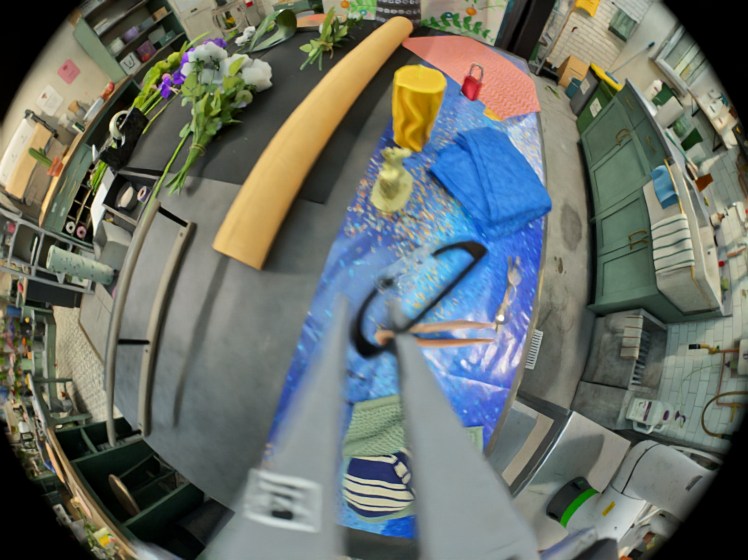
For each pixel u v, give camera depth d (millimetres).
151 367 275
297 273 306
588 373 978
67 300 1032
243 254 249
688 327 458
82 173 743
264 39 488
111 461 481
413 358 76
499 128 354
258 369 280
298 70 410
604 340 922
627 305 791
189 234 322
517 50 443
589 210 1257
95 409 983
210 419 263
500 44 585
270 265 310
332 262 307
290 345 287
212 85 346
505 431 782
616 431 735
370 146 346
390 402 263
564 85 1602
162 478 664
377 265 304
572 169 1336
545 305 1134
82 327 1173
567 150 1380
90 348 1128
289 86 394
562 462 329
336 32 371
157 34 764
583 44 1011
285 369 280
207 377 277
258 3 1613
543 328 1107
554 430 381
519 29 488
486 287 292
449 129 352
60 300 927
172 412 262
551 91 1583
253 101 390
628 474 152
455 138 329
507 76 398
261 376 278
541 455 361
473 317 286
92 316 1198
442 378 271
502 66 411
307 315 293
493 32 420
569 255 1190
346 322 91
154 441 246
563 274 1166
